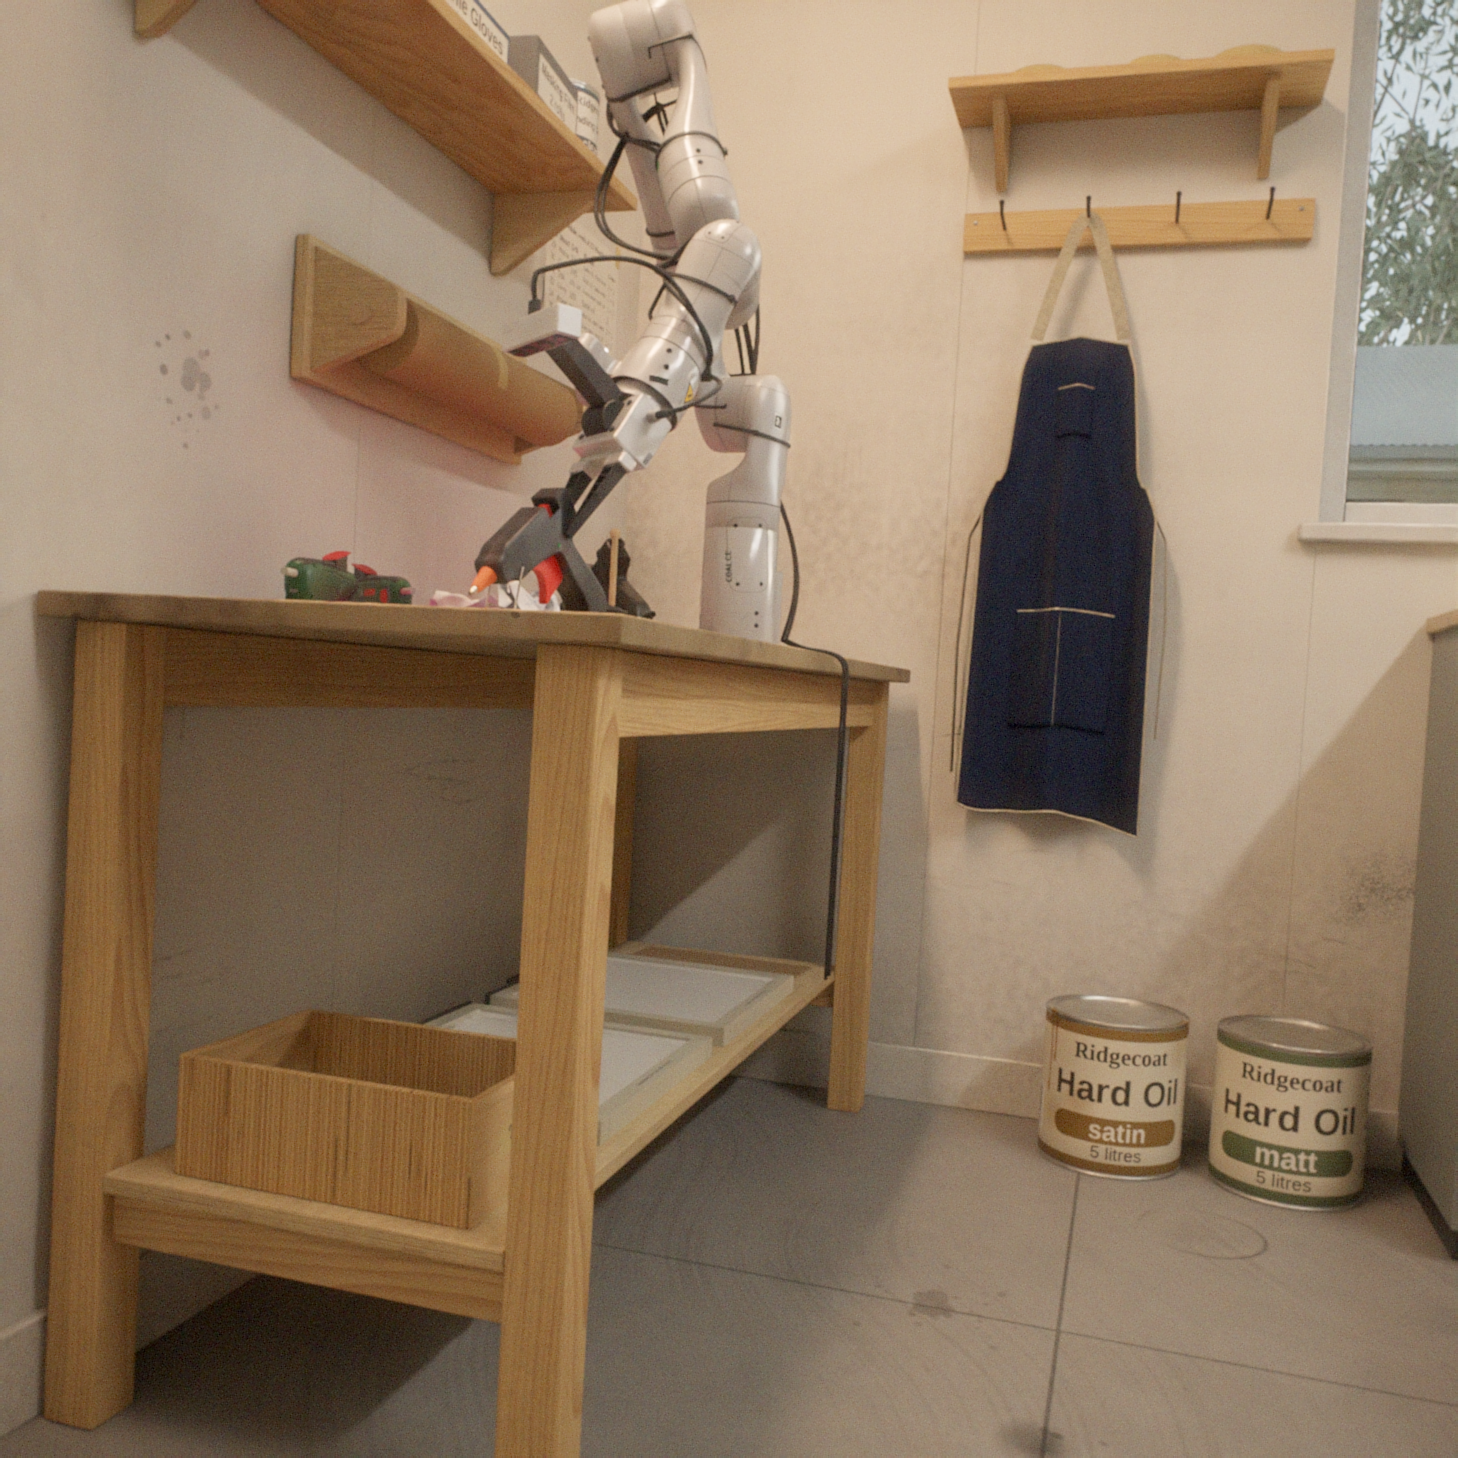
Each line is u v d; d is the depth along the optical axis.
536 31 2.038
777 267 2.426
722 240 1.246
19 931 1.196
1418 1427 1.360
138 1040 1.243
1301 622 2.181
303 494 1.554
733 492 1.606
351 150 1.601
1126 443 2.207
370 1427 1.251
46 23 1.160
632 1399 1.327
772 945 2.447
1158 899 2.252
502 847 2.107
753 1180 1.940
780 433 1.623
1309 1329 1.566
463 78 1.565
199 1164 1.209
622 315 2.434
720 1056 1.715
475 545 1.959
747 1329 1.486
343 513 1.634
